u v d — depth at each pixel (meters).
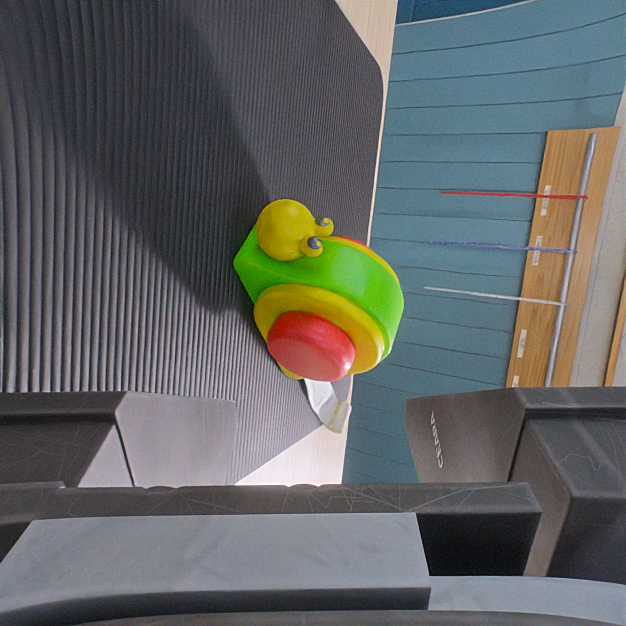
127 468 0.071
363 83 0.295
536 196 1.499
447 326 1.767
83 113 0.127
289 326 0.191
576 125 1.539
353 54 0.275
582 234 1.535
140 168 0.147
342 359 0.193
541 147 1.586
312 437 0.314
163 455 0.086
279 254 0.180
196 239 0.175
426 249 1.776
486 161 1.662
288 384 0.264
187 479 0.101
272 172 0.216
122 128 0.138
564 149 1.537
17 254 0.117
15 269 0.117
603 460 0.060
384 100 0.341
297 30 0.217
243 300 0.210
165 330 0.168
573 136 1.524
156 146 0.151
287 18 0.208
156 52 0.146
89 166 0.131
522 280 1.644
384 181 1.824
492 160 1.654
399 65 1.762
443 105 1.707
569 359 1.582
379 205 1.840
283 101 0.215
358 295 0.187
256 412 0.236
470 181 1.690
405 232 1.805
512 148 1.623
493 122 1.642
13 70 0.112
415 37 1.729
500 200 1.653
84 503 0.050
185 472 0.100
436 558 0.053
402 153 1.786
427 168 1.751
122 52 0.135
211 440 0.123
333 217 0.285
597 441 0.063
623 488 0.056
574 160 1.528
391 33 0.333
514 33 1.595
